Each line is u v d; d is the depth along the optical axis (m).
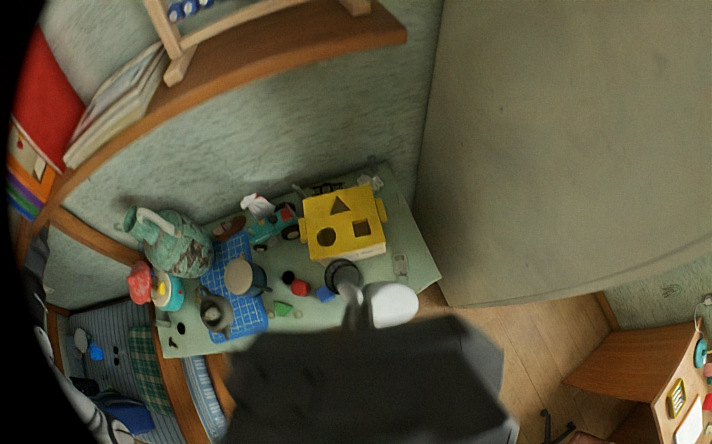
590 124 0.229
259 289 0.478
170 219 0.357
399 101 0.581
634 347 0.788
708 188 0.112
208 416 0.389
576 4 0.180
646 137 0.168
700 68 0.093
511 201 0.426
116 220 0.313
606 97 0.197
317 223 0.513
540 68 0.267
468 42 0.379
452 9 0.378
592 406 0.842
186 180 0.416
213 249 0.505
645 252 0.191
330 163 0.656
